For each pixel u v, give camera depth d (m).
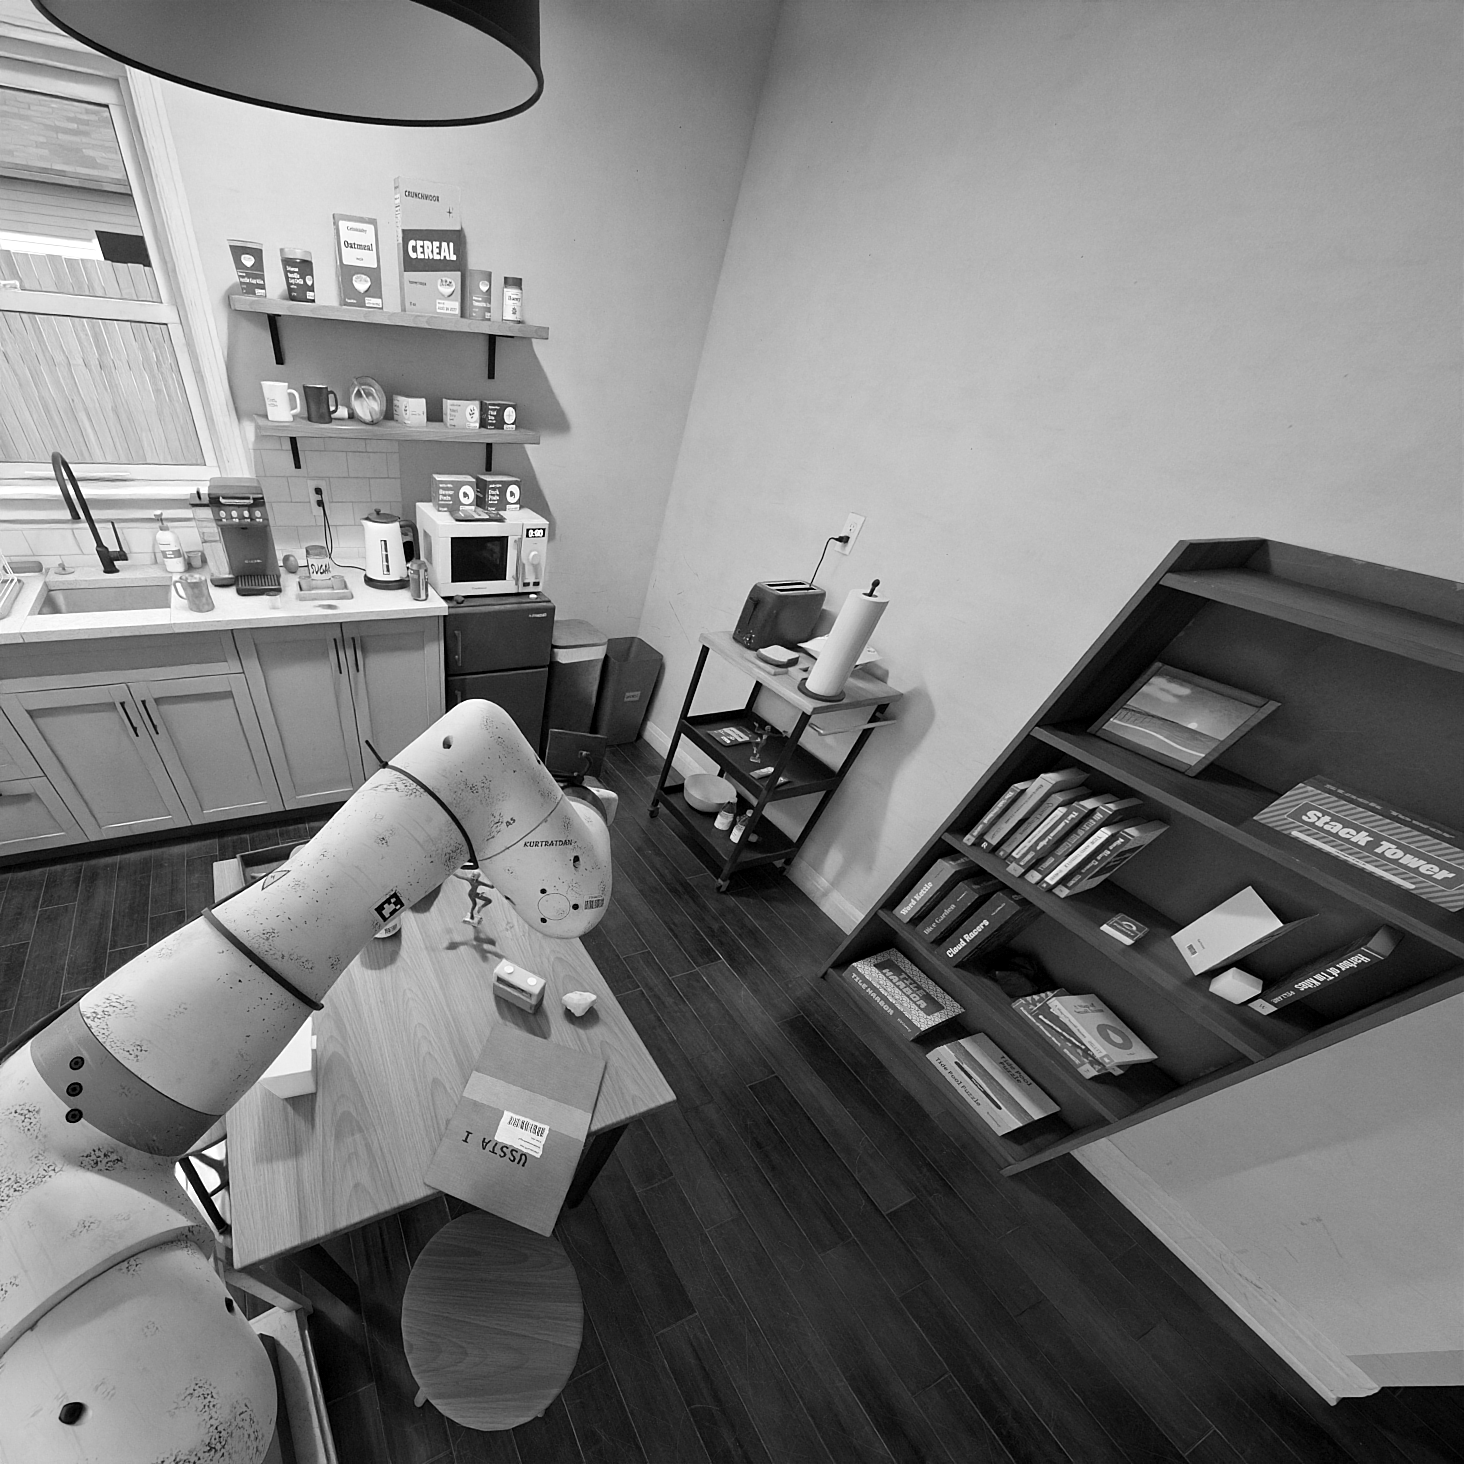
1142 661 1.274
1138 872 1.398
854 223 1.662
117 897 2.131
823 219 1.737
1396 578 0.991
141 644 1.777
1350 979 1.138
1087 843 1.302
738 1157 1.607
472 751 0.423
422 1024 0.982
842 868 2.225
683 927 2.226
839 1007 2.004
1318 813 1.016
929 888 1.660
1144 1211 1.557
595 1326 1.310
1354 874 0.979
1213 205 1.088
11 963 1.893
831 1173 1.594
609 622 2.993
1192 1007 1.172
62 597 1.965
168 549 2.003
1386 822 0.956
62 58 1.391
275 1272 1.340
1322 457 1.043
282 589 2.014
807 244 1.798
